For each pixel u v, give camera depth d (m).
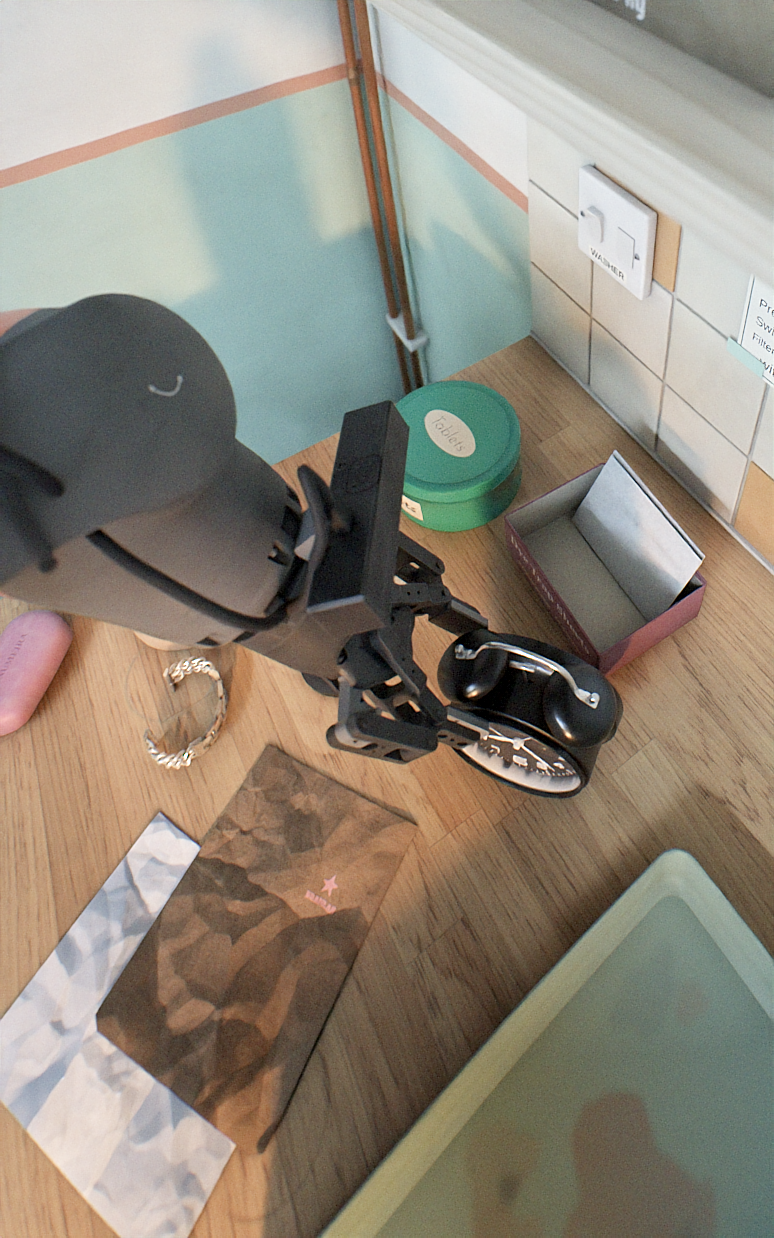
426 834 0.473
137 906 0.433
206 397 0.333
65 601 0.311
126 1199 0.345
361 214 1.162
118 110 0.867
